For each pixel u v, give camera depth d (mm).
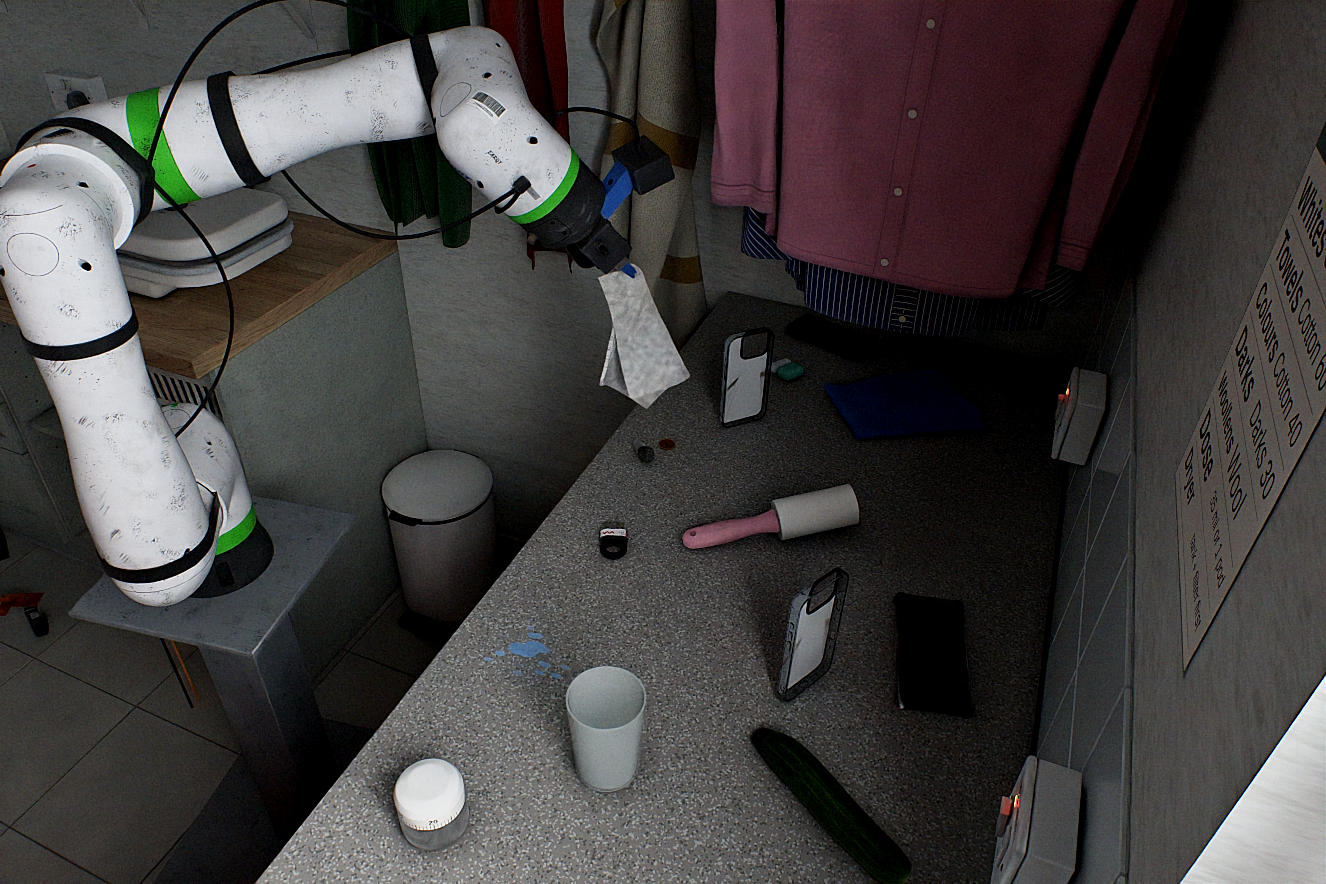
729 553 1164
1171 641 578
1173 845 469
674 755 926
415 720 950
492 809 872
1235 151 763
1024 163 1022
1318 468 414
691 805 881
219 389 1631
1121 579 753
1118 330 1167
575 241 1069
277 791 1634
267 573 1342
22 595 2165
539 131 956
